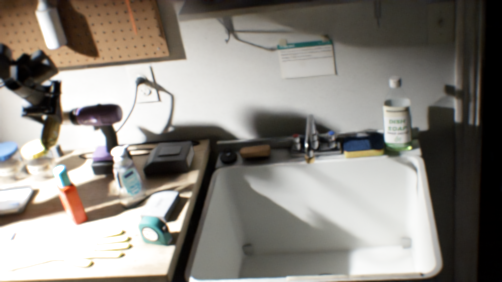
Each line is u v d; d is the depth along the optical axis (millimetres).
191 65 1821
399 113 1737
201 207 1981
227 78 1832
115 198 1756
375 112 1842
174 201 1670
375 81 1788
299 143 1843
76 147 2022
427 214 1566
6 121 1995
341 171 1832
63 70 1874
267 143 1908
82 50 1805
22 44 1814
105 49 1796
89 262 1534
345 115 1858
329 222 1926
